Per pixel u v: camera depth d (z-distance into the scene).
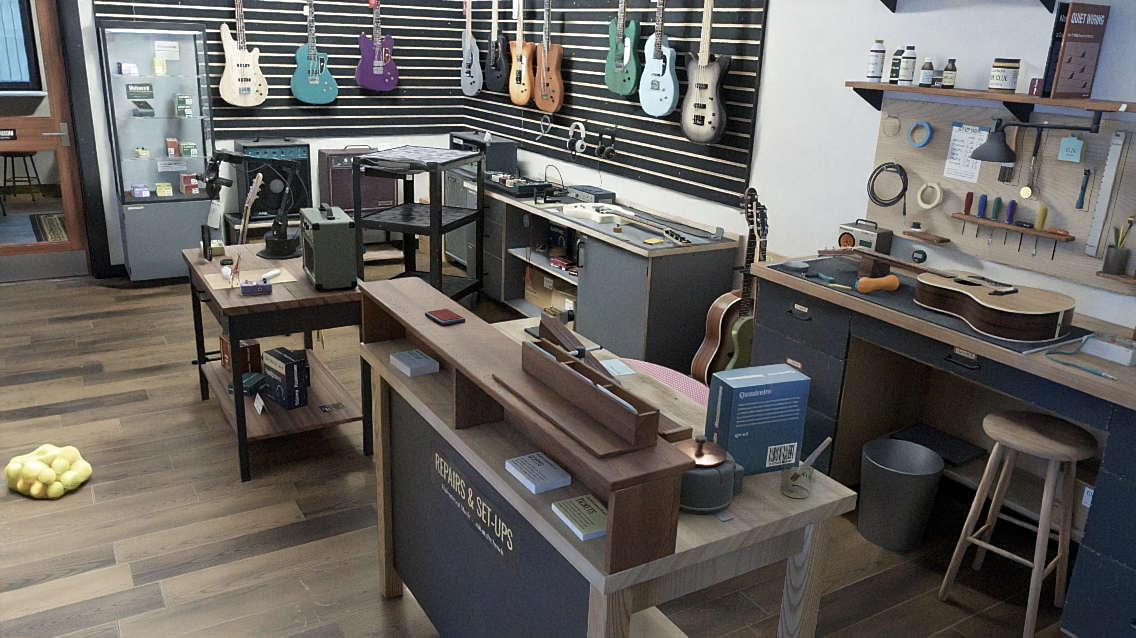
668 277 4.418
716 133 4.458
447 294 5.534
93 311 5.542
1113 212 2.973
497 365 2.002
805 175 4.164
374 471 3.697
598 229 4.701
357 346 5.128
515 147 6.289
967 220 3.379
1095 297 3.076
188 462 3.708
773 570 3.120
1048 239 3.178
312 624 2.740
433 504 2.441
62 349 4.895
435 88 7.113
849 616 2.886
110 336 5.123
